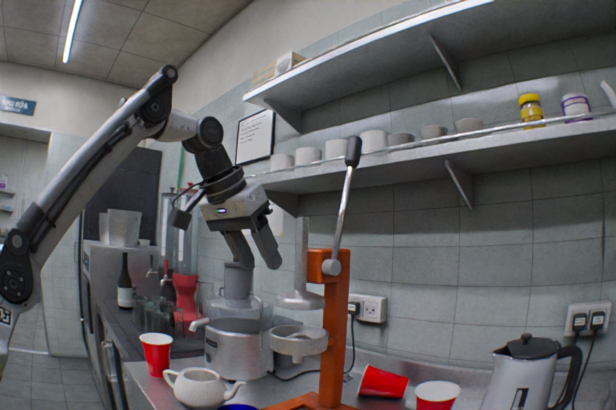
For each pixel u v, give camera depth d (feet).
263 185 3.286
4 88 5.912
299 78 3.148
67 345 6.745
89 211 6.390
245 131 4.900
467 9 1.790
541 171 1.923
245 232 4.584
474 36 2.092
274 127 4.394
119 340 3.040
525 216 1.991
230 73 5.688
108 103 8.644
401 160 2.108
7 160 12.698
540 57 1.921
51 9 4.533
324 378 2.059
